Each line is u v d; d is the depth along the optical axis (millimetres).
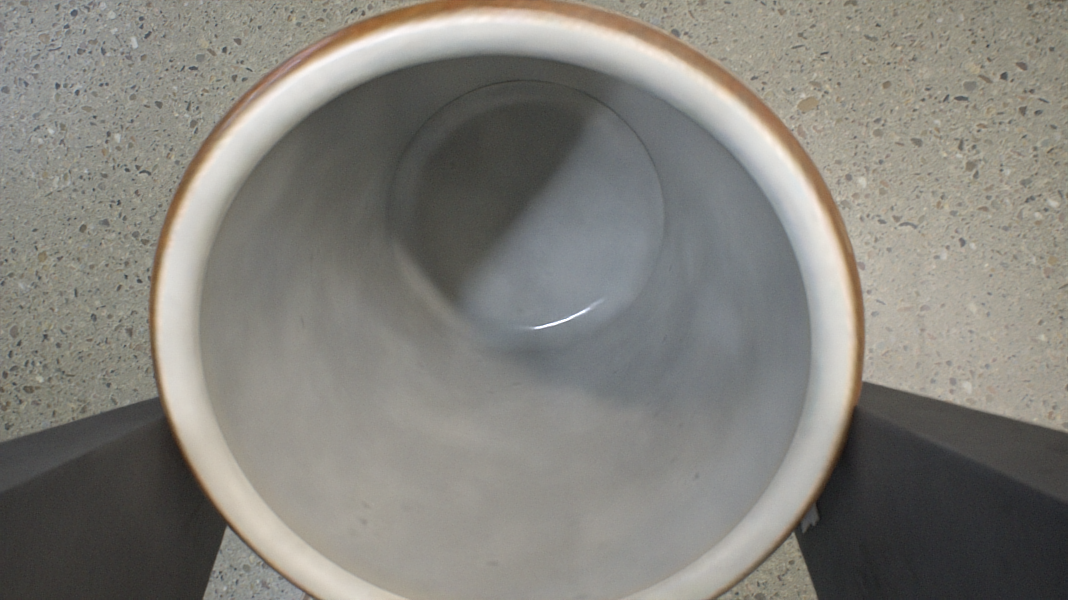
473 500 112
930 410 73
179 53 333
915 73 277
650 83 66
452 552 101
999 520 53
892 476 69
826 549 84
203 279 78
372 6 320
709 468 96
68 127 339
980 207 268
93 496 67
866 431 74
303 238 106
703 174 99
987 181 269
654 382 126
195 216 72
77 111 339
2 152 344
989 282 265
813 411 77
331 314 120
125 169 331
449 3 65
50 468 62
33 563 59
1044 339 260
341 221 123
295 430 99
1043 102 269
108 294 326
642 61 65
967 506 57
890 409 74
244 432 89
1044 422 257
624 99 98
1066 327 259
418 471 114
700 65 65
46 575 60
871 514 73
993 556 54
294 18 325
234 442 86
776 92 285
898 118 277
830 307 72
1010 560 52
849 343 73
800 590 264
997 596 54
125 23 340
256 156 71
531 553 102
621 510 104
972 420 68
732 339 103
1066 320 259
